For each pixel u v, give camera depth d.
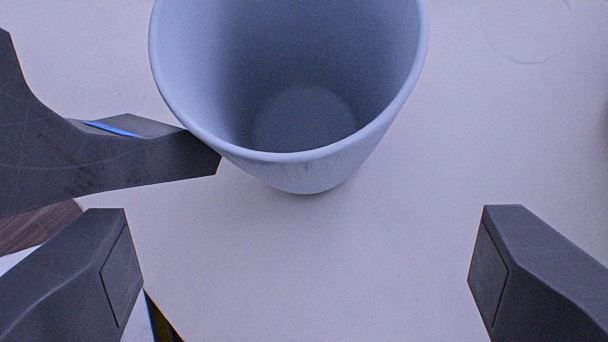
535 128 0.228
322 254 0.222
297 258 0.223
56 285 0.092
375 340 0.211
